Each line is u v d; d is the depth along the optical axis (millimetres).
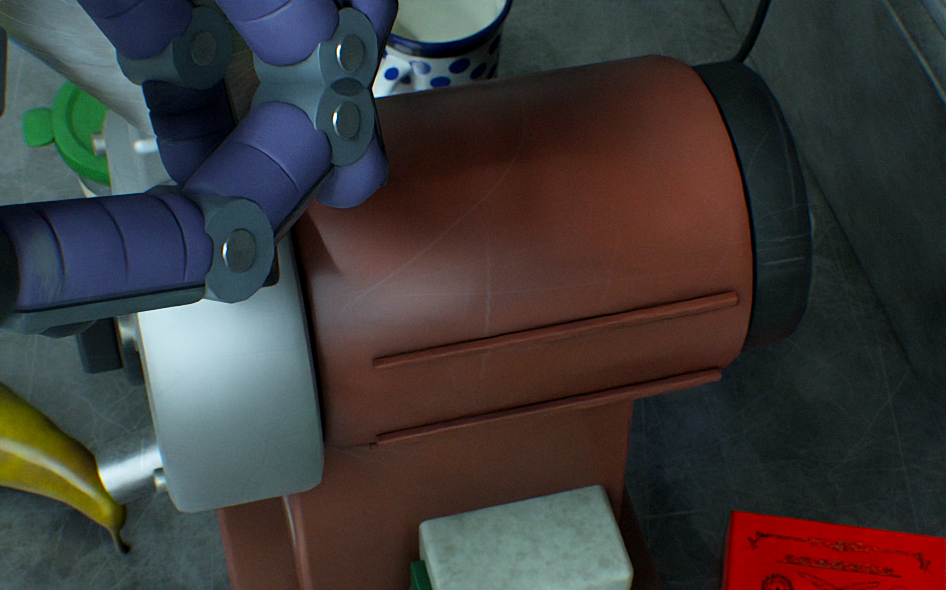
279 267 527
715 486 788
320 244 543
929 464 798
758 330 603
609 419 656
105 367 602
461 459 650
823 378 831
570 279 559
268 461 552
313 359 553
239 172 329
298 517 652
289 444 548
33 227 286
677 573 757
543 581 656
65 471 738
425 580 671
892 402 822
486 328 558
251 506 758
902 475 794
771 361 837
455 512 674
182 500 561
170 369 523
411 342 553
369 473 642
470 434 640
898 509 782
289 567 738
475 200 554
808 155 923
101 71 432
